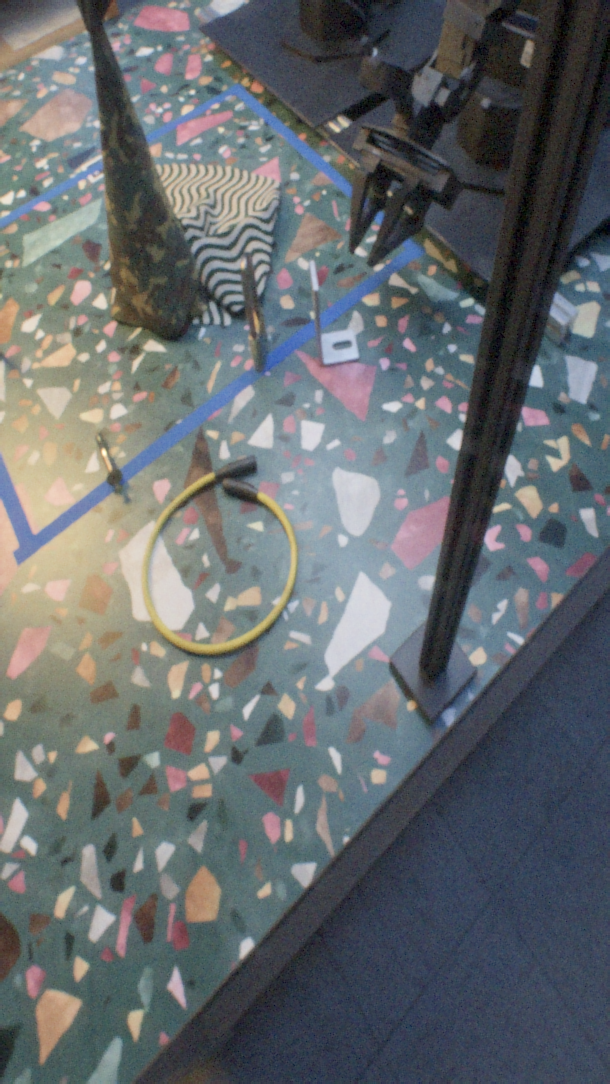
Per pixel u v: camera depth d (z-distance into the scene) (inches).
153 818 19.58
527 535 23.63
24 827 19.68
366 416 27.00
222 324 30.36
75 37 47.14
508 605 22.30
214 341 29.89
